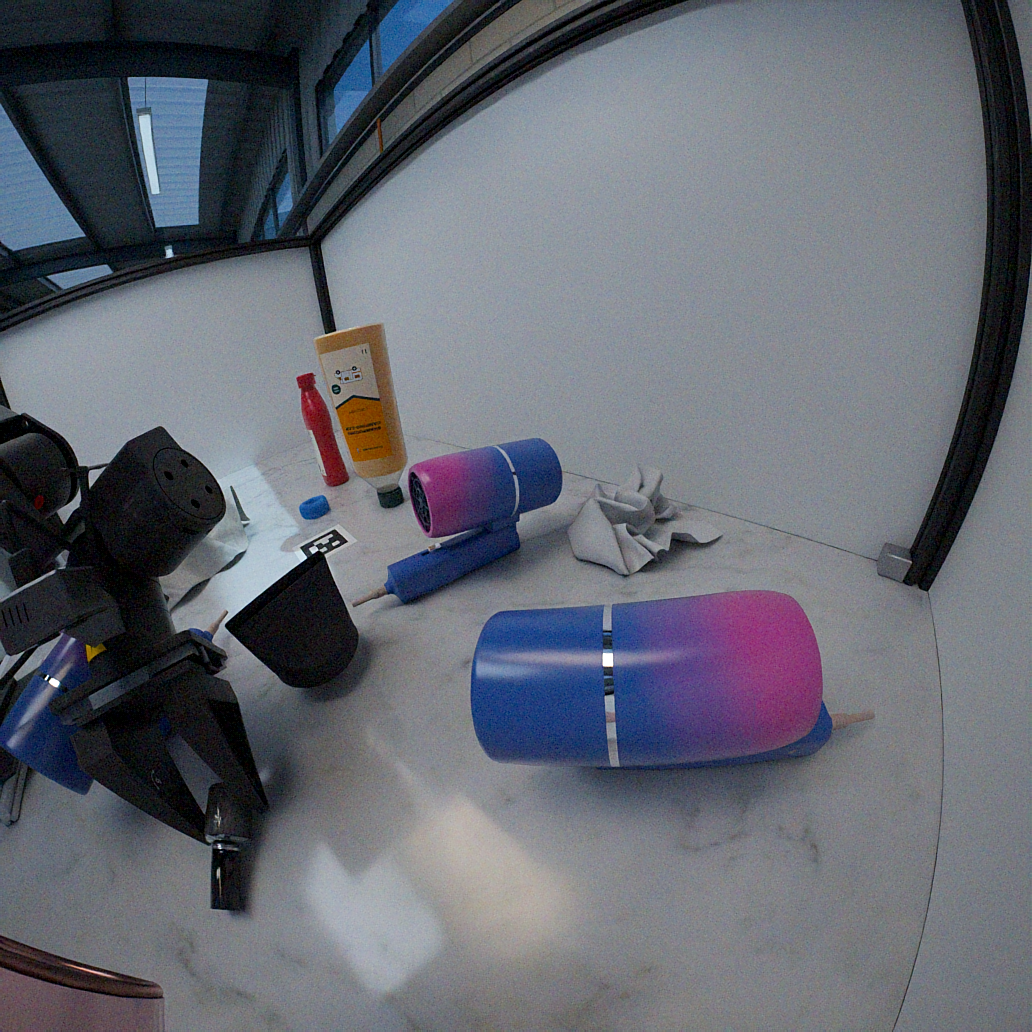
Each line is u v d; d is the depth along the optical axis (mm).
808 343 273
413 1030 63
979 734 103
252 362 800
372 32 985
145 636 132
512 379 556
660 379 398
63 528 107
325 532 473
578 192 340
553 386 509
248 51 1101
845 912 83
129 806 126
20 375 323
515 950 101
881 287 204
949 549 221
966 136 86
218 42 929
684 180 266
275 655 207
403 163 476
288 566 404
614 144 283
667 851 138
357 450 463
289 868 126
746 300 293
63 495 120
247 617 200
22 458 86
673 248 313
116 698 101
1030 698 76
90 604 89
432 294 589
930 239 155
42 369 366
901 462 252
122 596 130
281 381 882
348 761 193
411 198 507
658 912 111
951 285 160
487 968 93
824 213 205
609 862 138
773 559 332
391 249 607
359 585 362
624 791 172
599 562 348
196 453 747
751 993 66
